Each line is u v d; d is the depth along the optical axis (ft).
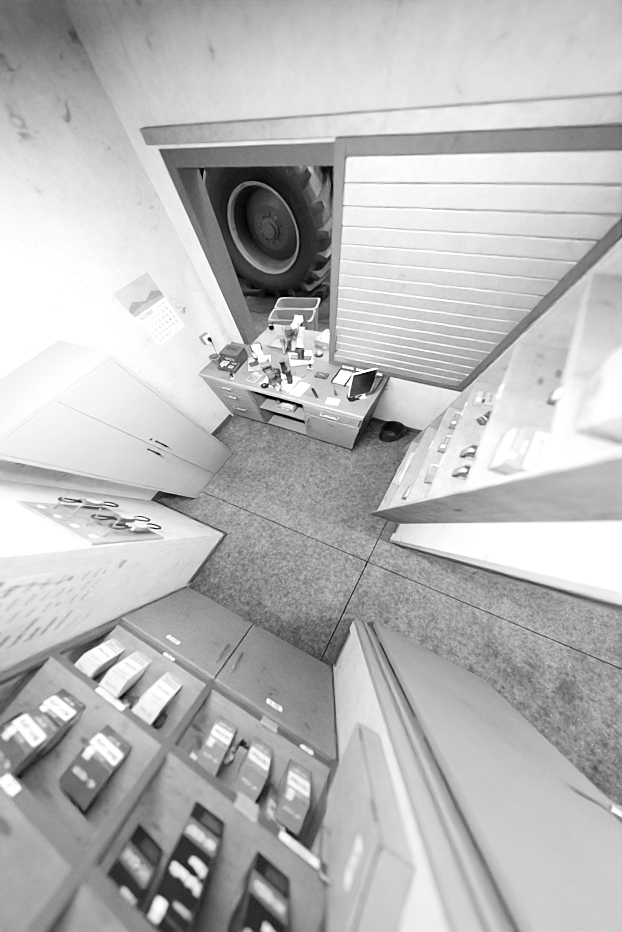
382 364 6.234
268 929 2.025
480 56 2.189
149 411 5.104
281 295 13.660
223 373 7.263
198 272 5.762
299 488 8.410
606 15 1.867
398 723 3.112
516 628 6.082
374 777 2.490
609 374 1.668
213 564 7.485
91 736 2.978
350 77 2.538
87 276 4.148
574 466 1.413
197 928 2.271
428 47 2.239
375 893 1.851
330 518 7.819
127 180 3.983
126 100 3.368
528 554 2.483
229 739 3.461
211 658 4.521
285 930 2.223
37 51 2.812
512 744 3.509
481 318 4.235
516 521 2.798
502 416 2.882
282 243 11.575
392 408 8.109
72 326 4.307
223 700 3.860
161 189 4.305
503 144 2.516
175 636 4.721
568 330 3.084
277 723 3.784
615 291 2.325
